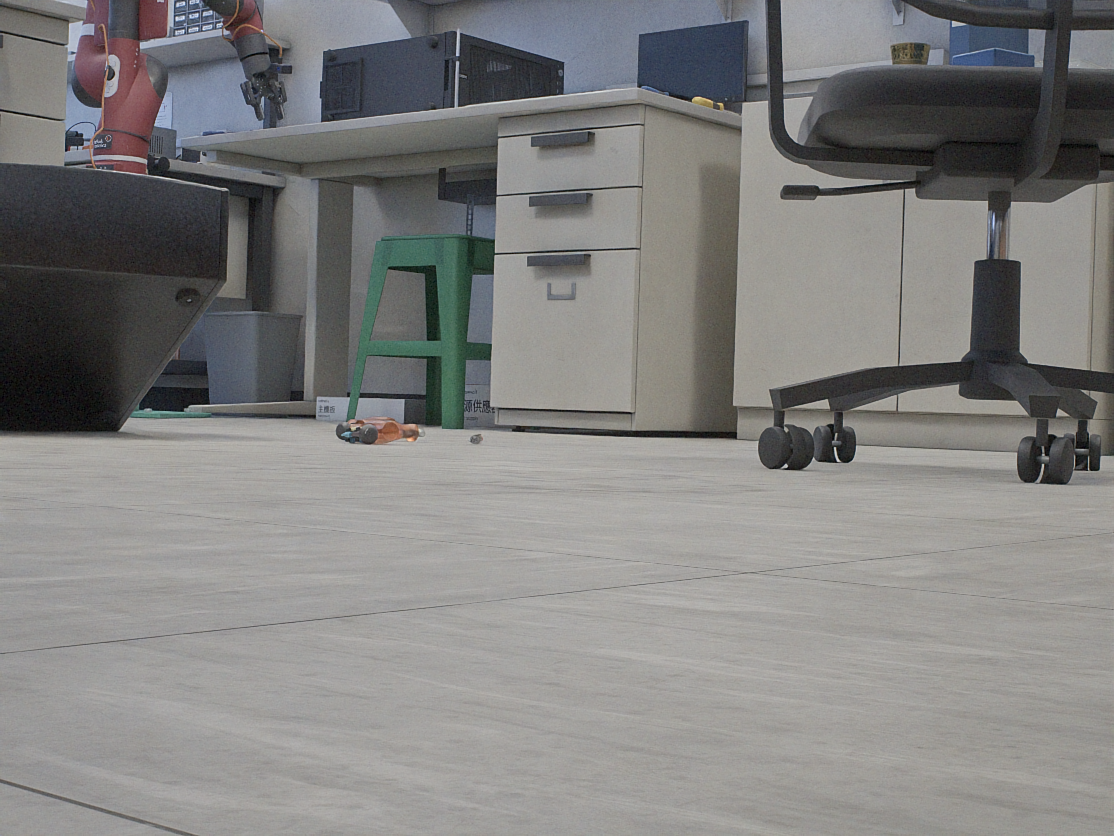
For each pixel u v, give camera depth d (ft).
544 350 12.519
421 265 13.377
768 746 1.173
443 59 13.250
